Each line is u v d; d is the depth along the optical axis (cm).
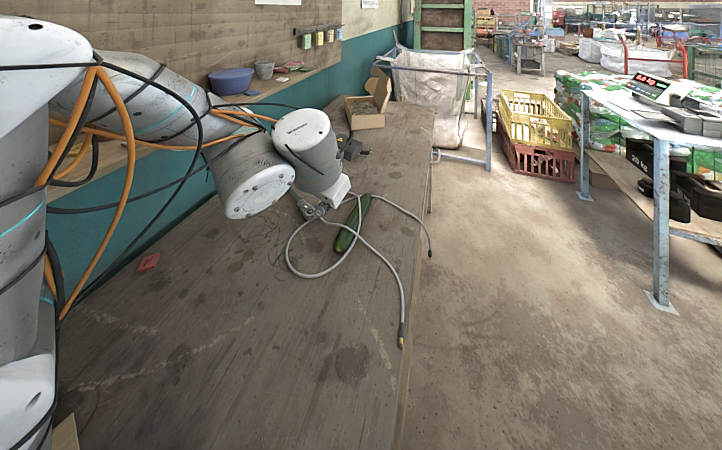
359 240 61.4
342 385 37.8
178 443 32.7
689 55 315.4
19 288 19.9
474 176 172.2
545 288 103.4
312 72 97.7
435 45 337.6
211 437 33.1
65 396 36.5
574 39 978.8
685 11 1436.5
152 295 49.3
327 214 69.0
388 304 48.2
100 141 45.4
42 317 23.5
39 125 21.2
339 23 157.7
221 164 36.9
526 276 108.0
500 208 144.7
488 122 177.4
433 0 339.7
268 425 34.1
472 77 421.2
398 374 39.0
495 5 1248.0
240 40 84.9
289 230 64.0
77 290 26.3
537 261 114.5
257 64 84.1
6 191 19.0
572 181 165.2
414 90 208.4
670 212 102.7
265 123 100.8
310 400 36.3
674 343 86.7
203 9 72.0
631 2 1518.9
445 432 68.0
